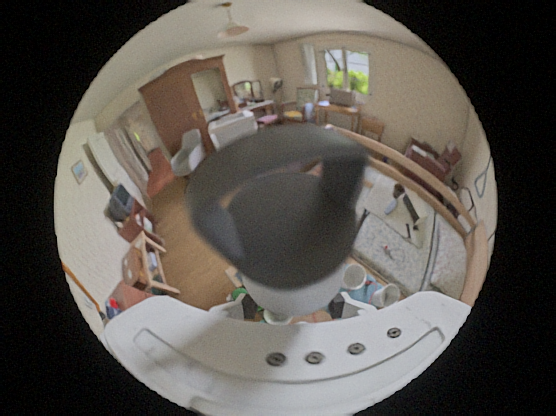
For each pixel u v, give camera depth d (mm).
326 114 2565
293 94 2926
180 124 1675
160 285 885
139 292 519
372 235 715
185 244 1497
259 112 3154
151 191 2549
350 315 72
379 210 808
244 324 55
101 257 466
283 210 50
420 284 420
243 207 54
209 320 53
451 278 238
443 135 826
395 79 983
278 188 59
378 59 896
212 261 1326
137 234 1172
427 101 742
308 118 2591
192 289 1129
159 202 2170
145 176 2979
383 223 745
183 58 1107
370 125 1835
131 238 1107
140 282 661
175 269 1284
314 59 1727
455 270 238
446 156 803
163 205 2079
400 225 699
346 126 2492
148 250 1487
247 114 1781
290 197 54
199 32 503
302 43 1424
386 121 1761
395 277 521
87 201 444
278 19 602
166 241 1559
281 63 2313
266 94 2923
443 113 567
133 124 3839
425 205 730
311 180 59
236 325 53
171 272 1259
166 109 1344
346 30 653
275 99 3188
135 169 2368
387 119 1716
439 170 907
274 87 2639
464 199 517
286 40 1609
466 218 323
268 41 1618
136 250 863
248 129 2316
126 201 1047
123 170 1404
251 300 94
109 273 484
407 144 1667
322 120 2942
